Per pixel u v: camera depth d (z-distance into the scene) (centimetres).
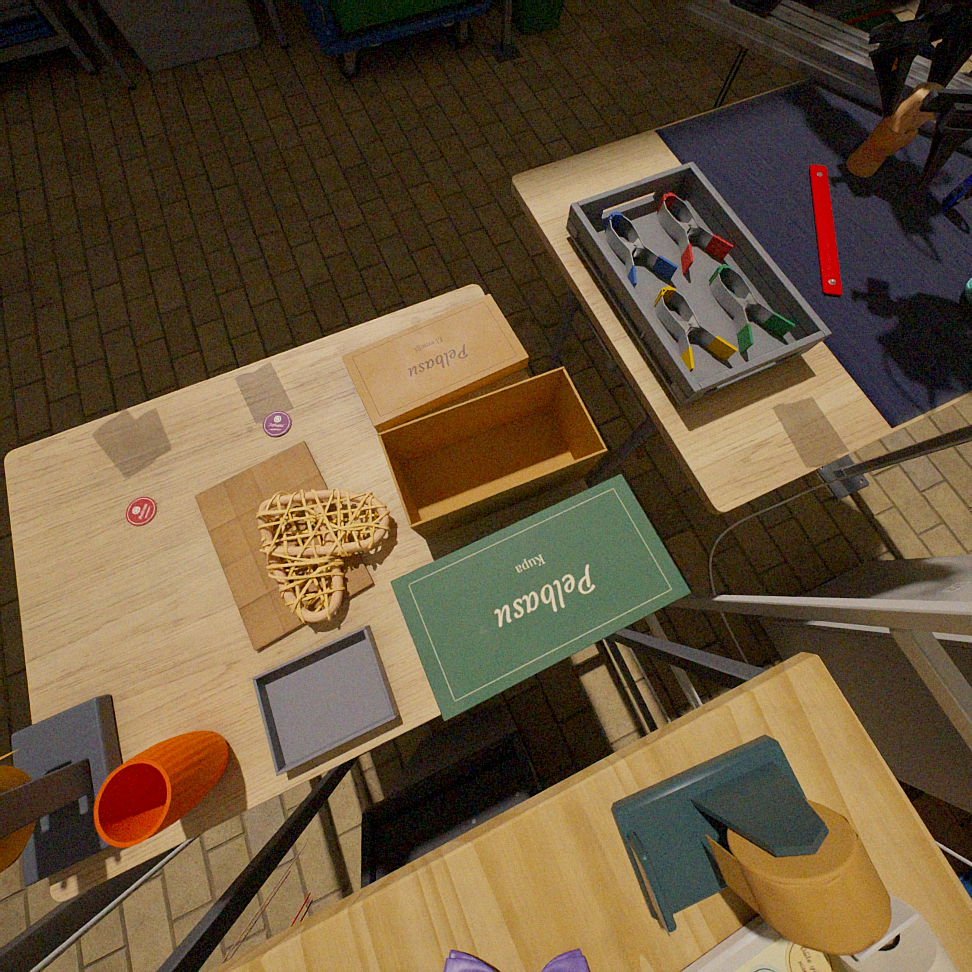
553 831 34.1
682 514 118.6
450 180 155.8
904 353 53.4
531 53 177.7
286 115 166.0
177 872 93.4
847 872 23.8
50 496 42.4
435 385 43.9
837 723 36.5
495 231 148.6
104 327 136.2
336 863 93.9
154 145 160.9
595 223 57.7
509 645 30.7
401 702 36.9
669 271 53.8
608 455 123.8
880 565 105.3
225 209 151.3
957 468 122.4
